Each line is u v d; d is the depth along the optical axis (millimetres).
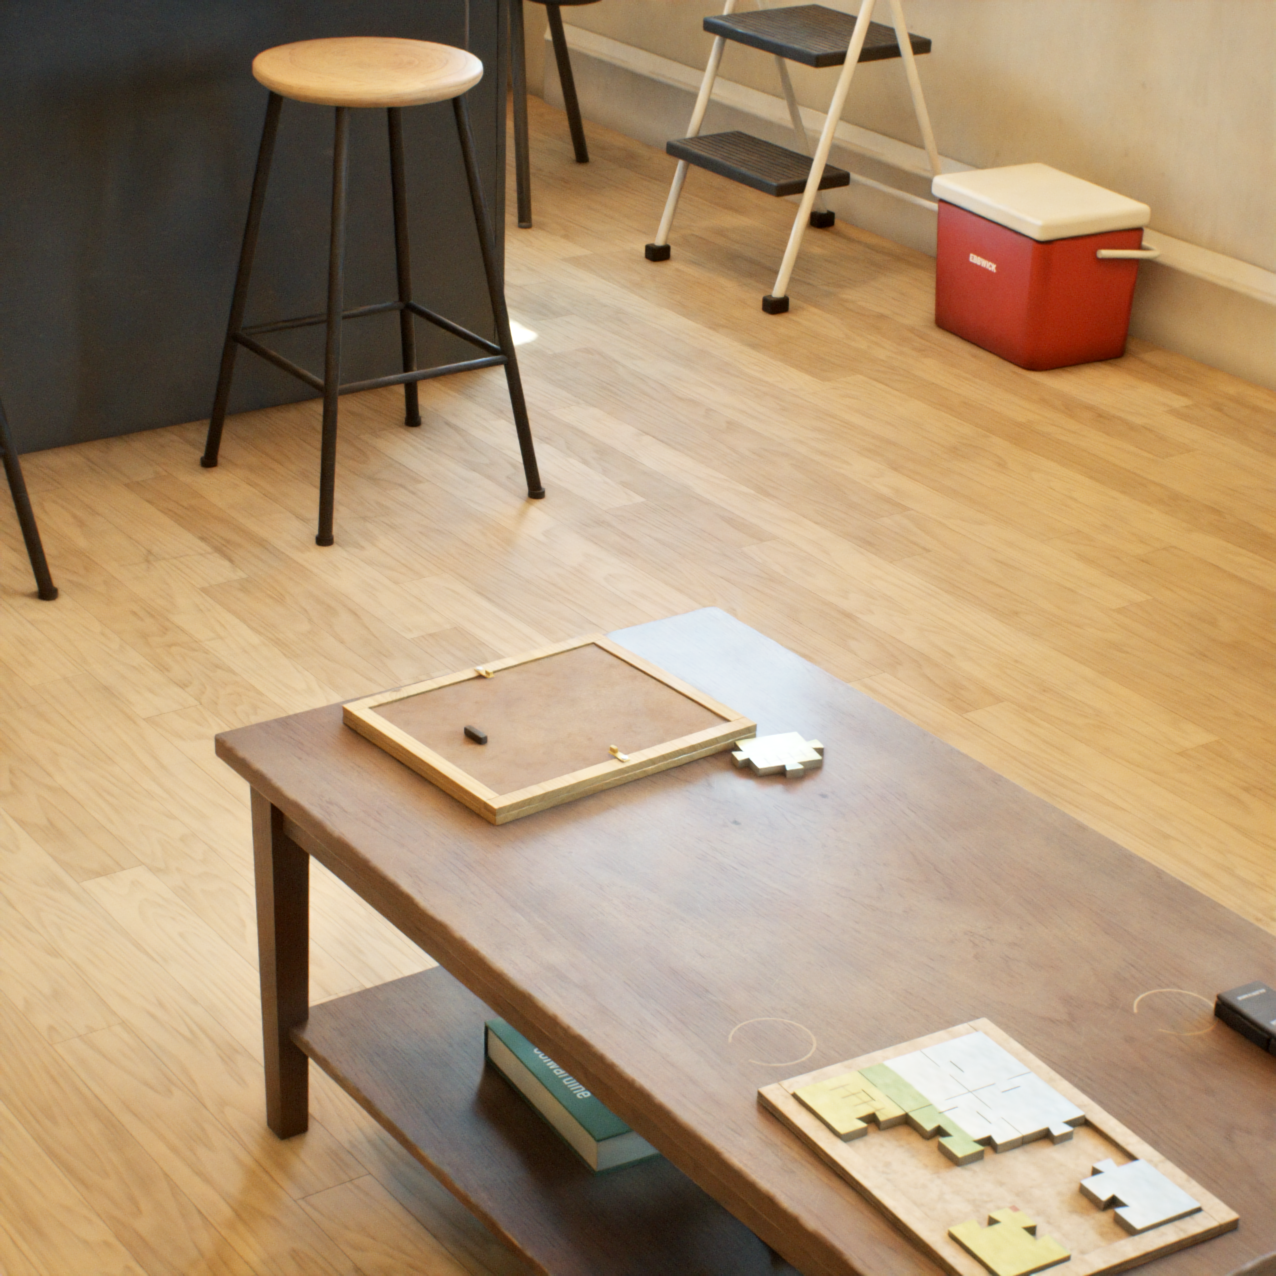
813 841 2472
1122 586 4109
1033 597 4062
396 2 4549
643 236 5664
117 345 4481
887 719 2699
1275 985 2275
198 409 4609
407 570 4081
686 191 5980
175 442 4525
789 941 2314
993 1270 1904
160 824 3360
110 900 3193
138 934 3127
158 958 3082
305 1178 2721
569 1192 2495
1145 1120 2094
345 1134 2790
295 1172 2729
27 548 3919
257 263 4574
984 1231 1941
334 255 4059
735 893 2384
